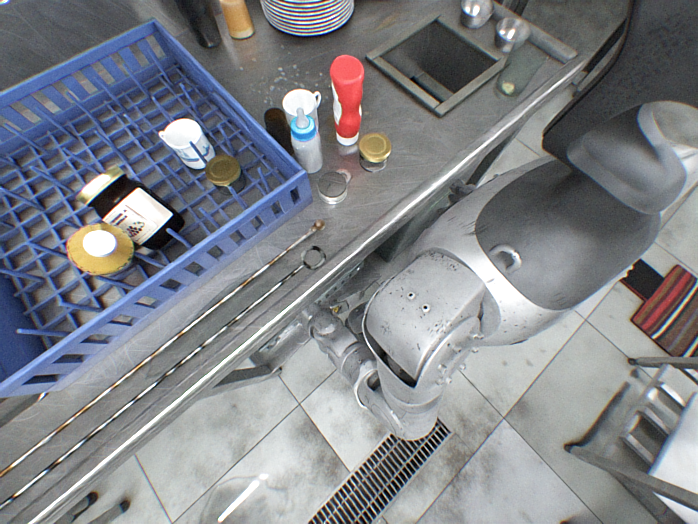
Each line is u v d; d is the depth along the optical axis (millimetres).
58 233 520
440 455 1132
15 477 401
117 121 614
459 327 201
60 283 494
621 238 185
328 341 471
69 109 589
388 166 578
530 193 224
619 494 1092
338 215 540
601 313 1322
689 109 1738
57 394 436
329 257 512
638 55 108
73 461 407
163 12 658
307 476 1108
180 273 427
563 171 231
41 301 471
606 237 185
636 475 856
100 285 493
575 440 1151
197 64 536
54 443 415
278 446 1141
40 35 558
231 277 499
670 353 1253
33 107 551
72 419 417
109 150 589
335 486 1097
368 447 1141
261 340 467
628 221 173
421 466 1120
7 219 535
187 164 552
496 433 1158
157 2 638
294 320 1015
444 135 605
